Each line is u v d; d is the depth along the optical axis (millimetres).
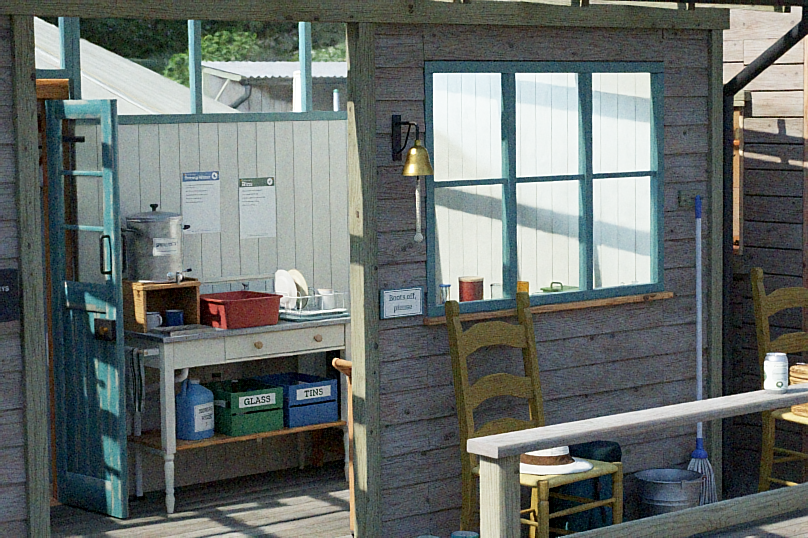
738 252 8603
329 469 8918
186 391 8155
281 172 8825
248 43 18605
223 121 8590
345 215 9086
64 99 8131
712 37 7671
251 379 8636
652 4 7217
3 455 5756
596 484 7045
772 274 8479
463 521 6743
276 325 8282
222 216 8627
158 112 9334
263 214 8772
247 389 8672
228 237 8656
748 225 8544
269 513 7982
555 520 7145
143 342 8076
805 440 8359
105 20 32844
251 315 8219
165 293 8422
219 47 18513
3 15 5655
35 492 5802
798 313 8342
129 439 8225
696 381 7688
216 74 16270
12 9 5645
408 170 6529
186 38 34973
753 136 8484
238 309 8167
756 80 8447
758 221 8524
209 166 8564
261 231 8771
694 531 5042
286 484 8580
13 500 5786
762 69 7627
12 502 5784
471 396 6751
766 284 8481
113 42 33169
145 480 8444
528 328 6977
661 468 7568
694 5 7090
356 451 6683
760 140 8452
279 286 8542
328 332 8483
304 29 8859
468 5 6808
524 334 6983
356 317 6627
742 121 8527
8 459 5767
